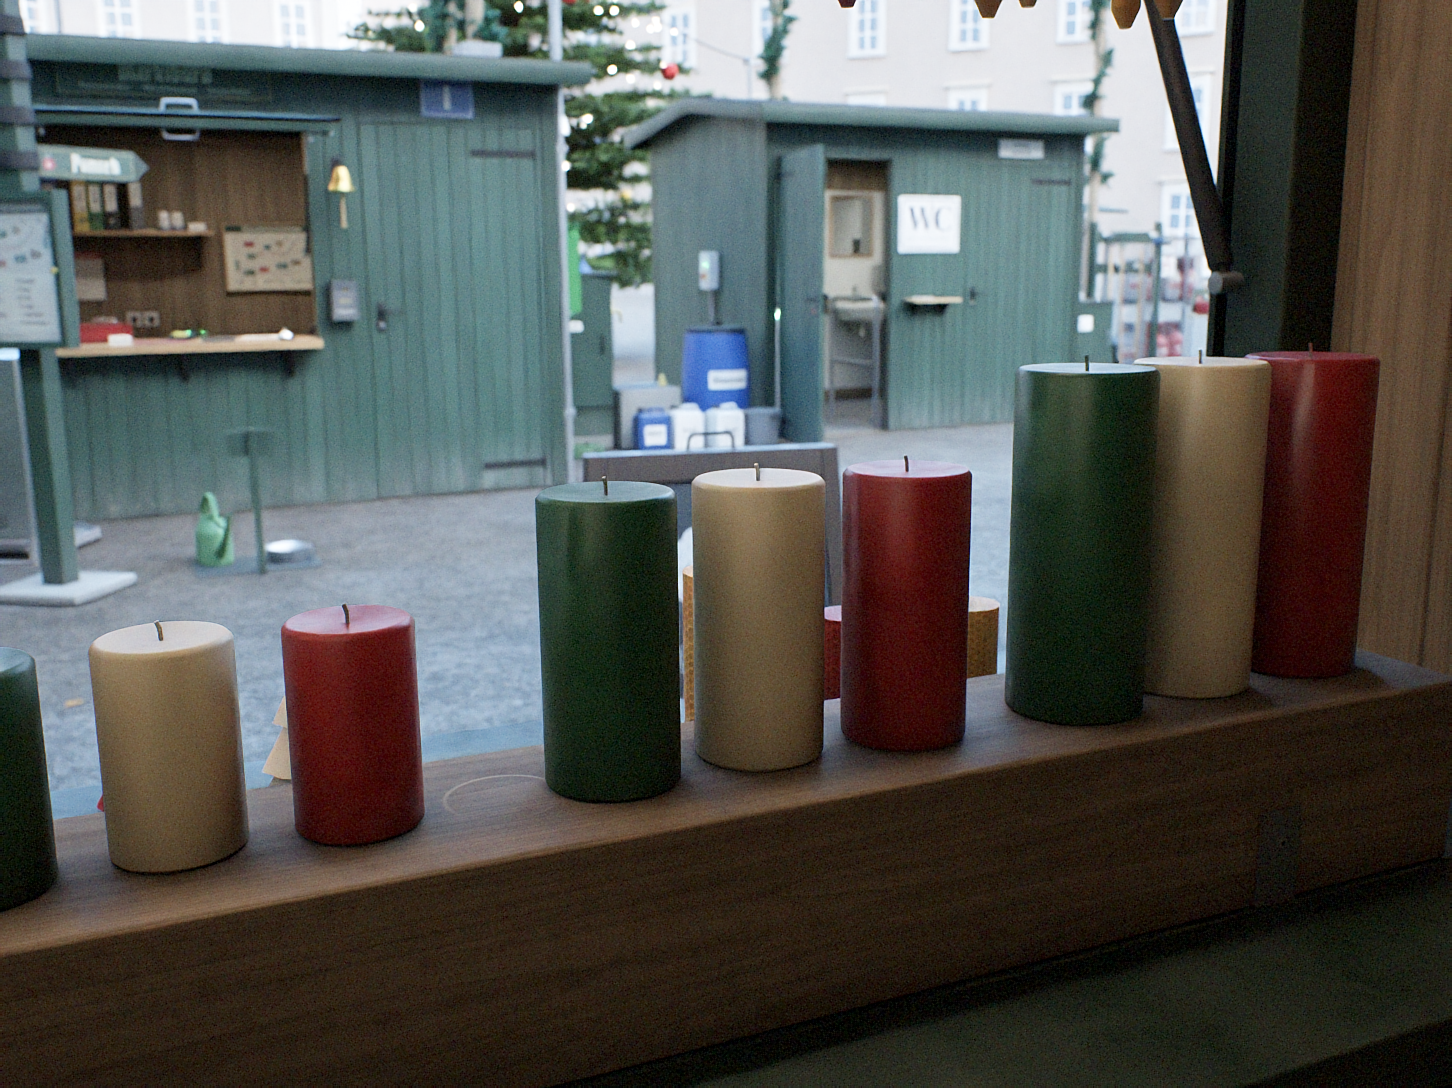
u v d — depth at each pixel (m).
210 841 0.610
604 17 16.911
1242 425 0.801
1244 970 0.754
